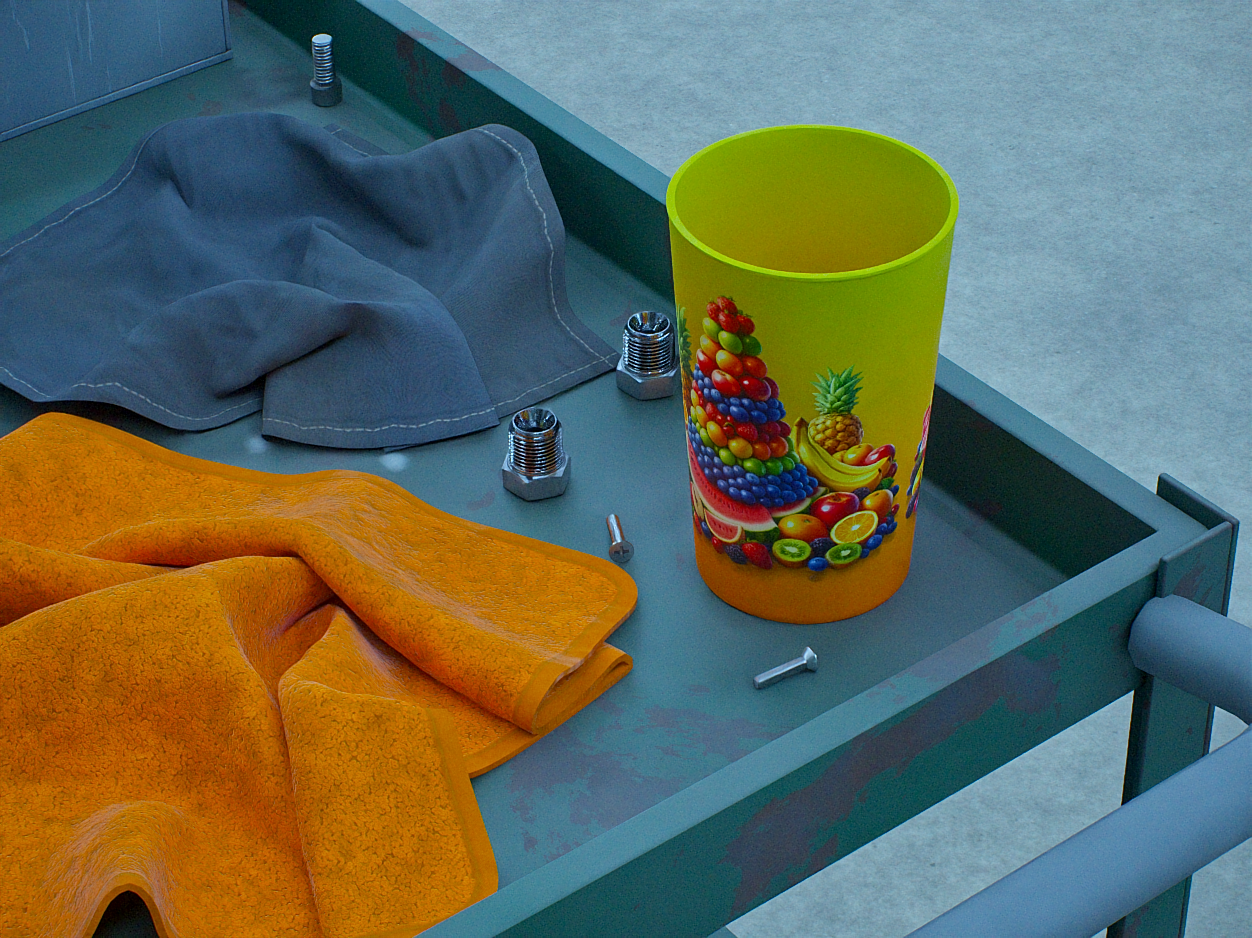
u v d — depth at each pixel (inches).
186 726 32.88
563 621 34.81
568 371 39.29
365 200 41.84
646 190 40.02
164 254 40.94
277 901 31.62
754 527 34.47
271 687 34.15
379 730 31.79
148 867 30.74
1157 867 29.95
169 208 41.66
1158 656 33.33
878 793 32.23
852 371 32.90
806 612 35.11
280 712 32.68
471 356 38.69
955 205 33.12
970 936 28.89
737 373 33.17
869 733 31.59
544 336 39.87
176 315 38.42
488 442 38.17
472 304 39.36
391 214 41.56
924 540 36.48
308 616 34.98
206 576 33.31
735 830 30.92
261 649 34.21
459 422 38.20
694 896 31.02
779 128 34.47
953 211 33.02
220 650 32.70
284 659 34.69
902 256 34.78
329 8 45.08
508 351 39.48
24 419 38.69
